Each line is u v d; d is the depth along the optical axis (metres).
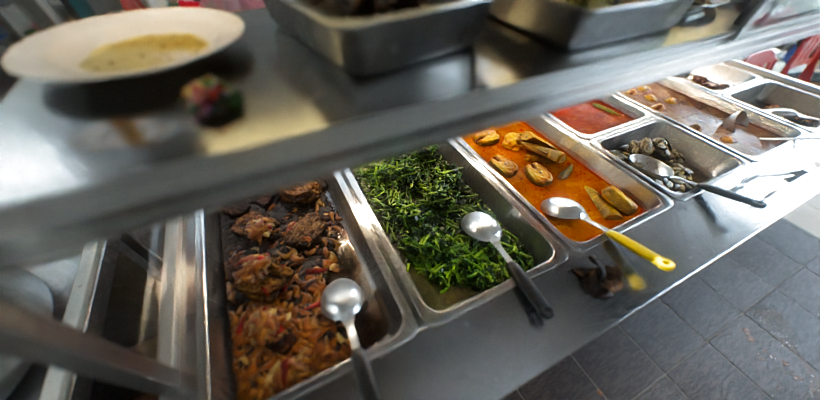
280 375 0.449
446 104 0.292
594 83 0.336
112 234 0.206
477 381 0.412
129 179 0.210
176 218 0.220
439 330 0.459
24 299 0.460
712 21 0.494
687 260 0.553
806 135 0.841
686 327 1.309
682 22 0.488
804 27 0.489
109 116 0.268
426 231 0.592
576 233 0.646
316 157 0.237
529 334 0.457
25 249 0.188
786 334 1.295
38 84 0.308
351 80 0.325
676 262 0.550
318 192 0.707
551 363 0.429
